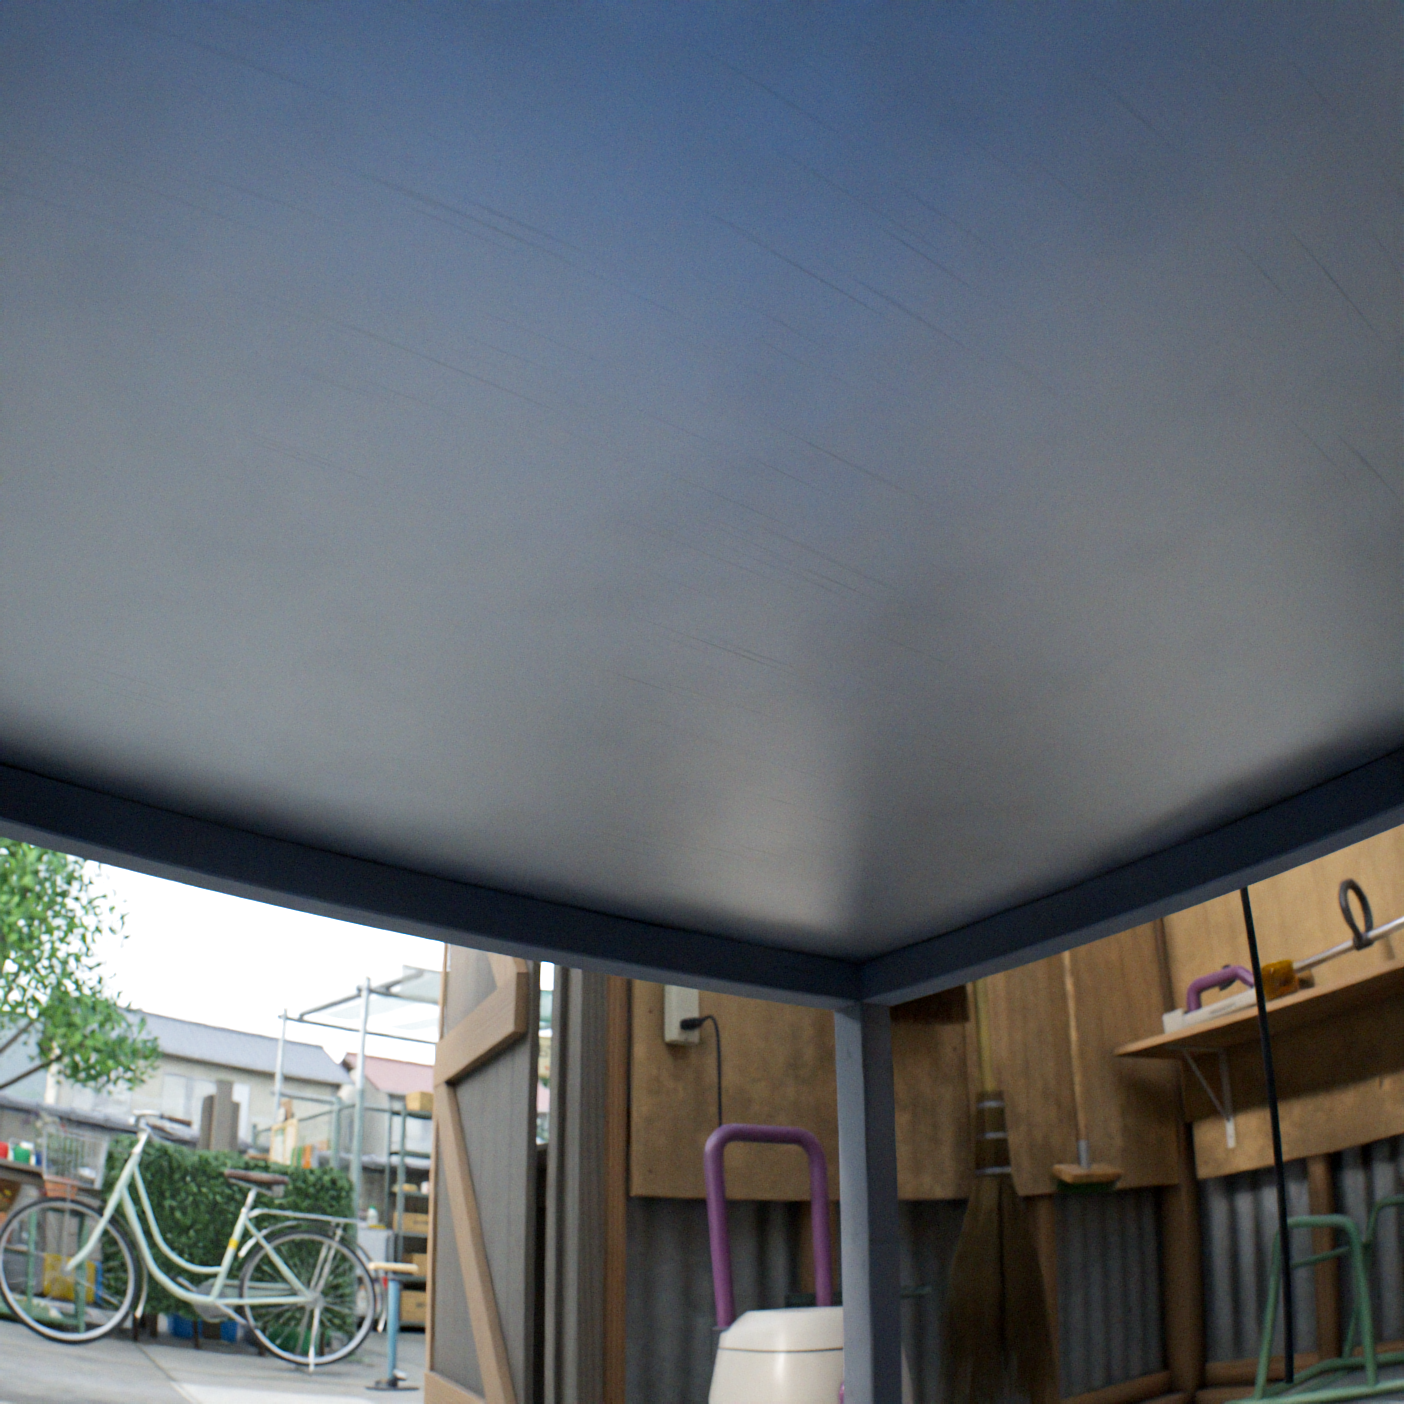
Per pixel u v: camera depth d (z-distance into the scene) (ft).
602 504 1.207
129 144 0.756
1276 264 0.864
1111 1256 7.526
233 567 1.294
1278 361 0.973
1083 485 1.164
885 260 0.904
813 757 1.756
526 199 0.847
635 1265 5.535
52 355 0.959
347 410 1.064
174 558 1.273
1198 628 1.415
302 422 1.076
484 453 1.130
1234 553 1.262
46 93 0.696
